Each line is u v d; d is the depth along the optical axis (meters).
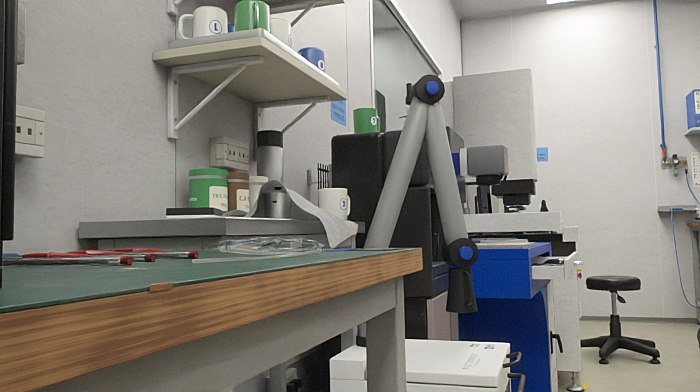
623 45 5.234
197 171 1.218
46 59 0.941
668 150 5.065
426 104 1.405
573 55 5.366
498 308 2.334
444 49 4.735
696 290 4.870
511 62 5.543
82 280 0.283
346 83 2.359
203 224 0.899
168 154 1.233
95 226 0.966
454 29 5.325
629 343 3.641
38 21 0.930
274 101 1.579
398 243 1.669
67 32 0.986
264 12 1.201
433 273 1.663
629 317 5.080
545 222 2.924
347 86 2.369
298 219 1.193
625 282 3.617
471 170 2.114
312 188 1.971
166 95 1.235
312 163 1.981
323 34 2.136
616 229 5.159
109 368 0.245
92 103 1.033
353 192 1.723
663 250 5.029
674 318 4.968
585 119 5.299
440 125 1.408
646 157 5.117
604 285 3.653
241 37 1.153
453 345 1.412
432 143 1.408
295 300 0.376
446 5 4.940
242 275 0.314
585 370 3.383
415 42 3.765
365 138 1.721
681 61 5.075
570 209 5.293
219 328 0.290
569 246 3.000
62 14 0.977
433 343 1.443
